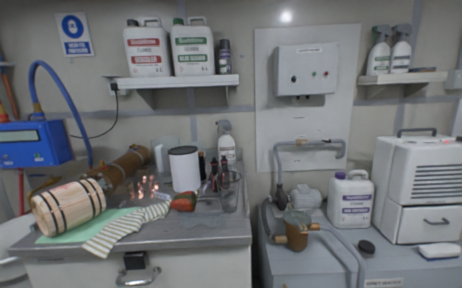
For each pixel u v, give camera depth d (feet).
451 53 3.620
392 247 3.044
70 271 2.126
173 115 3.804
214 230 2.067
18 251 1.957
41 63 2.434
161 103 3.743
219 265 2.148
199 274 2.172
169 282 2.190
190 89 3.679
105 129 3.849
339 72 3.613
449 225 2.945
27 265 2.098
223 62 3.069
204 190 2.772
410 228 2.946
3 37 3.421
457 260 2.775
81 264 2.107
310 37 3.459
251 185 4.208
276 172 4.143
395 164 2.918
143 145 3.943
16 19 3.357
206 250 2.097
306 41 3.473
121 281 2.016
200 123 3.852
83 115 3.766
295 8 3.391
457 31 3.529
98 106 3.739
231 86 3.688
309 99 3.723
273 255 2.964
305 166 4.064
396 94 3.784
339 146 3.968
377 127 3.938
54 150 2.833
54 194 2.026
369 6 3.407
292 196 3.805
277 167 4.059
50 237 2.085
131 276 2.159
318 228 2.971
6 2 3.289
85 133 2.789
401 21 3.474
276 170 4.075
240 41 3.500
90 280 2.161
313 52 3.184
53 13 3.348
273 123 3.826
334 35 3.459
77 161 3.144
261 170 4.069
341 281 2.710
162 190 2.956
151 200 2.699
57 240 2.037
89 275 2.144
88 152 3.038
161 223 2.220
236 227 2.096
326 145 3.958
